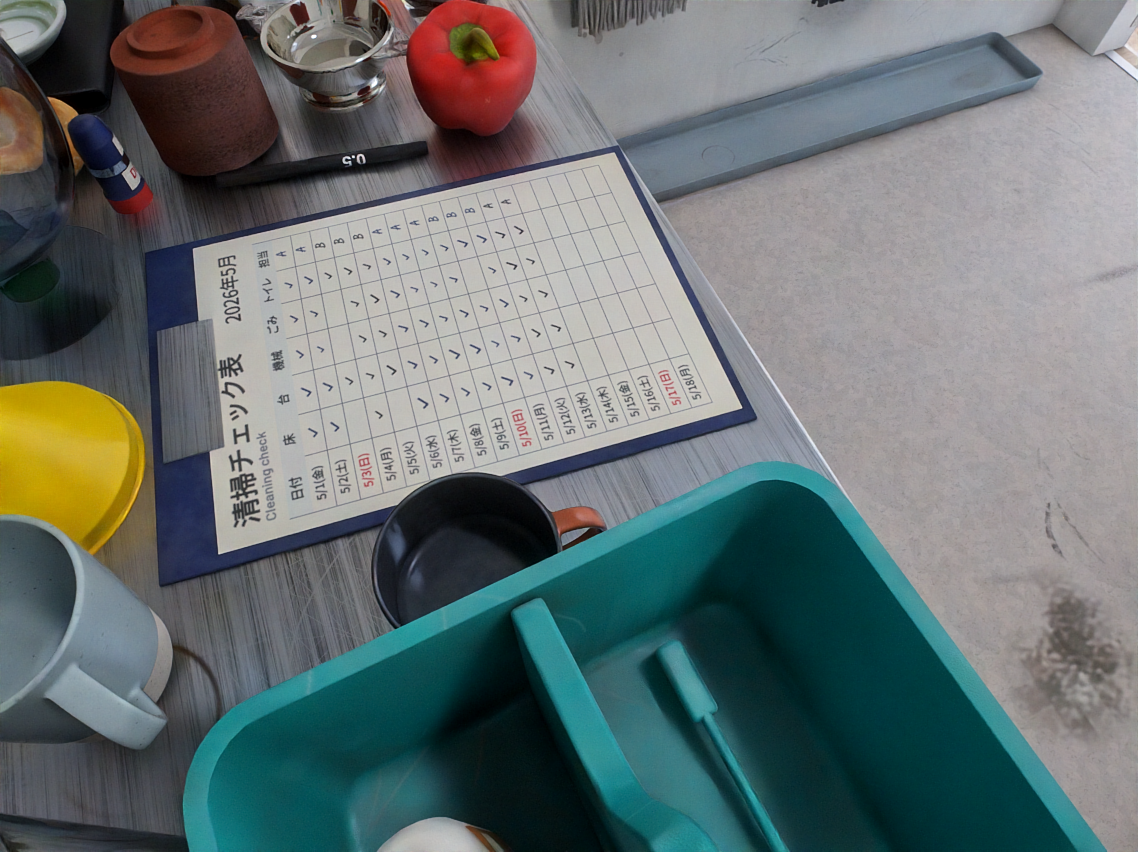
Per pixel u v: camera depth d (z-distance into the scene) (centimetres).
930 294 152.2
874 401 140.0
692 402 41.1
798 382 142.4
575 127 52.8
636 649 34.7
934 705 24.5
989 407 139.0
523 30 48.3
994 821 23.7
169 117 46.8
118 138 53.2
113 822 31.8
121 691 30.3
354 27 55.1
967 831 25.3
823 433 136.9
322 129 53.2
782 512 28.2
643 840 14.9
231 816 22.8
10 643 32.5
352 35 55.2
